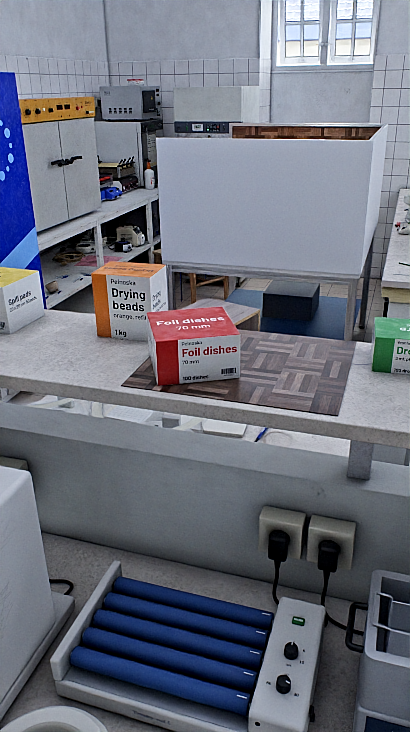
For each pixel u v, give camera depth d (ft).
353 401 3.061
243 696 2.887
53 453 4.045
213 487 3.742
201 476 3.736
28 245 11.681
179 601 3.455
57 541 4.293
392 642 3.009
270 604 3.746
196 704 2.983
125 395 3.197
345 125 14.134
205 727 2.891
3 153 10.637
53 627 3.451
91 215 15.048
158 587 3.528
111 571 3.608
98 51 19.154
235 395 3.123
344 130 14.236
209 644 3.167
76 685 3.093
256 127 14.823
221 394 3.135
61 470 4.088
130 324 3.798
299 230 10.710
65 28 17.253
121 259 16.597
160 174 11.076
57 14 16.799
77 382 3.299
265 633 3.221
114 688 3.068
